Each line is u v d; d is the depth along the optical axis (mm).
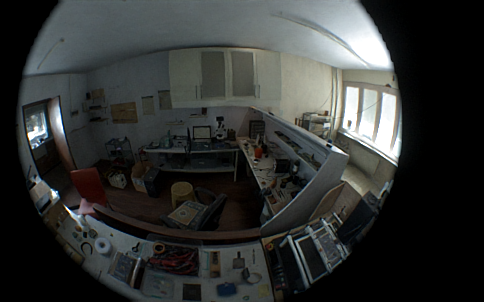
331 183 653
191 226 1079
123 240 573
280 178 1356
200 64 2170
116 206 1586
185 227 1063
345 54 1243
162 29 1385
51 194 439
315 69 2389
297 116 2713
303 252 324
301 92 2562
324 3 435
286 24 1118
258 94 2289
